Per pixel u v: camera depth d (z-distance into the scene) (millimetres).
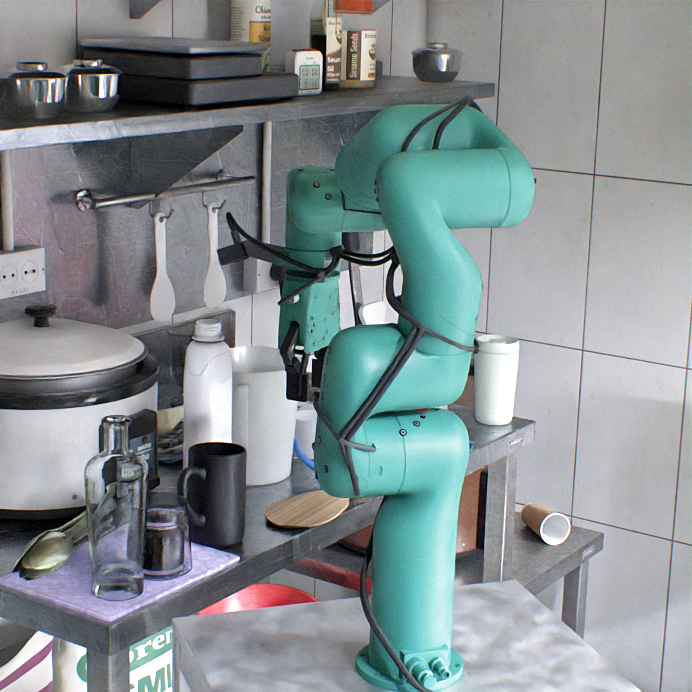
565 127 3377
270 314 3199
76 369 2131
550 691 1725
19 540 2100
